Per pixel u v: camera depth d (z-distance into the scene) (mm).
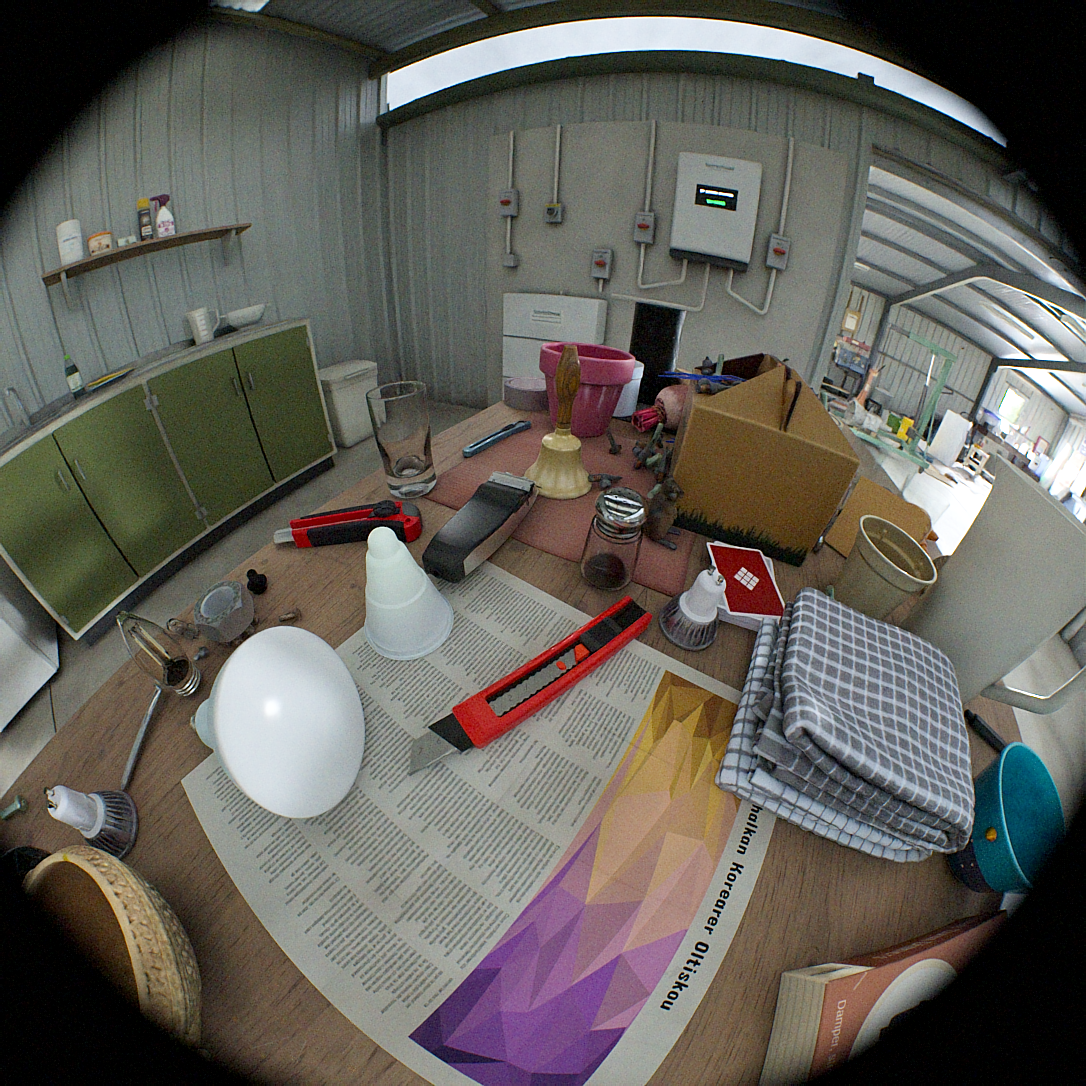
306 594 266
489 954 94
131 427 802
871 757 99
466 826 147
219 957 57
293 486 1716
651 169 1160
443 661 229
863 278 3758
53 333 547
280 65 631
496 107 1212
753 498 297
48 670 563
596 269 1610
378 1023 56
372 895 111
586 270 1692
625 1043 52
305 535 300
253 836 119
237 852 109
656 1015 63
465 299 2178
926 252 1993
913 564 217
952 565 167
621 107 1018
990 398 3237
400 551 204
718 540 342
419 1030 57
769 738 136
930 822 71
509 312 1871
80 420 601
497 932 104
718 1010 58
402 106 1244
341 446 2151
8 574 504
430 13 616
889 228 2094
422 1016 63
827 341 1286
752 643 242
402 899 112
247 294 1427
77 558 687
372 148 1514
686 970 81
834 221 907
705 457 298
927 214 1208
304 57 682
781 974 65
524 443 492
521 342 1956
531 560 311
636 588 288
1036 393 2275
